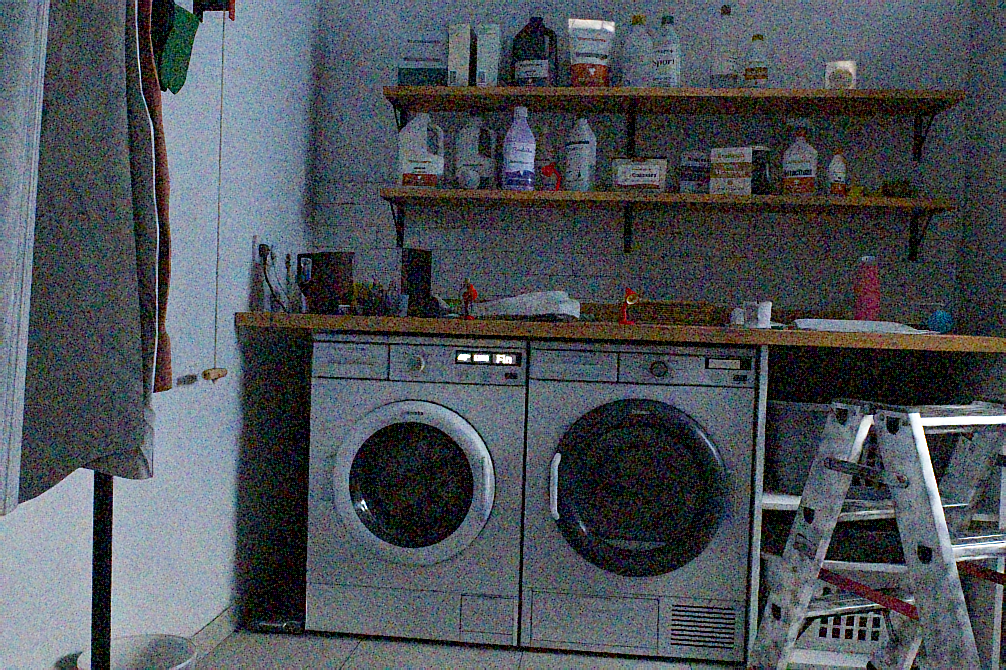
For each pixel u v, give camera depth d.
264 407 2.676
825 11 2.867
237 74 2.394
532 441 2.389
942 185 2.839
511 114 2.986
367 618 2.452
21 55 0.663
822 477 1.852
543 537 2.391
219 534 2.383
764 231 2.900
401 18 3.019
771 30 2.887
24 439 0.805
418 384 2.420
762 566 2.516
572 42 2.810
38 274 0.799
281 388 2.815
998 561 2.245
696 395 2.339
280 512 2.844
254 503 2.623
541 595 2.398
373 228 3.042
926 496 1.597
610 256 2.956
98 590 1.210
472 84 2.852
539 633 2.400
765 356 2.298
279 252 2.665
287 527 2.914
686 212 2.926
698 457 2.302
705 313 2.667
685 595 2.353
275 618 2.591
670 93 2.686
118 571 1.877
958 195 2.830
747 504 2.331
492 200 2.811
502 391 2.395
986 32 2.695
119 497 1.871
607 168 2.955
